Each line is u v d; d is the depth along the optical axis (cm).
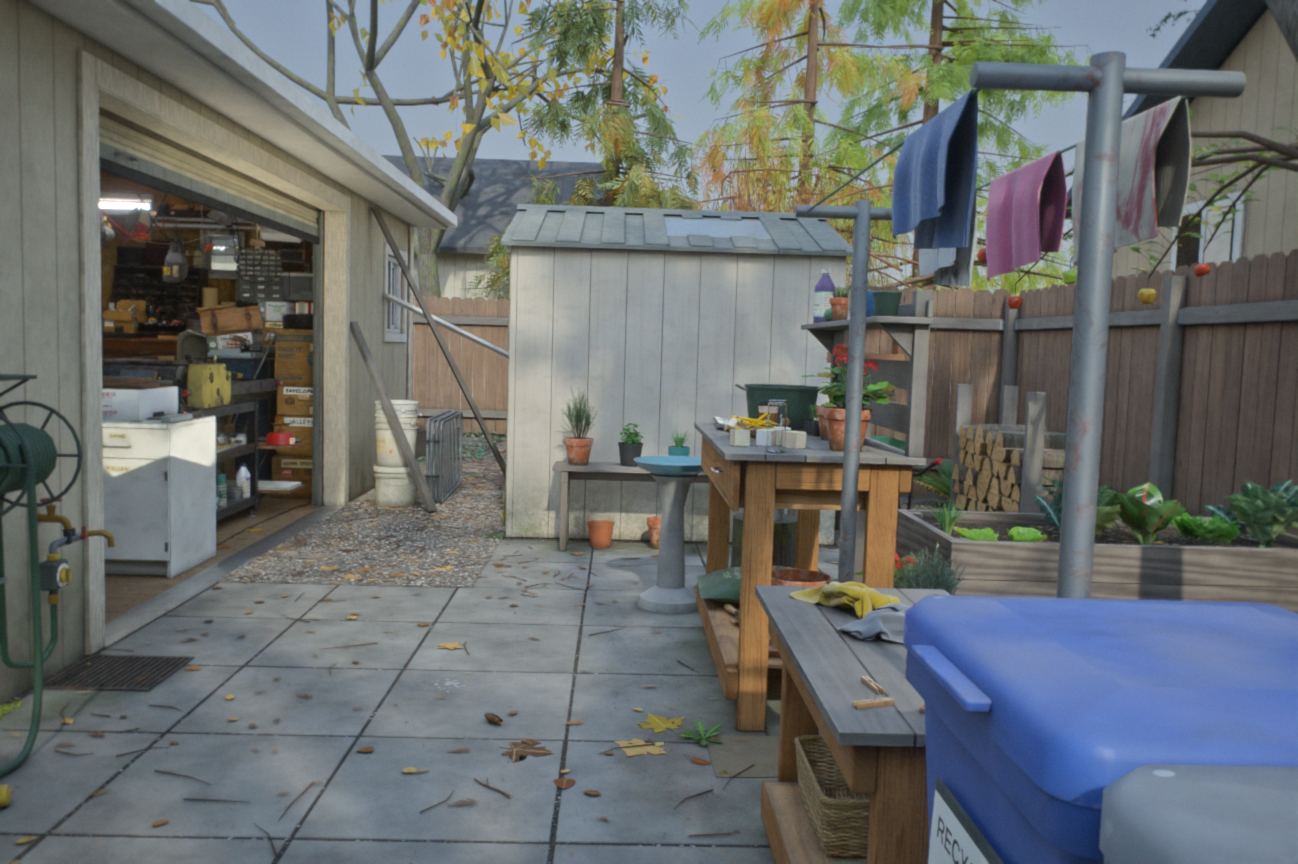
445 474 825.1
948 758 114.9
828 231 654.1
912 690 174.0
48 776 269.2
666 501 459.3
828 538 625.9
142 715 313.9
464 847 238.0
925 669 116.9
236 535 600.1
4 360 317.1
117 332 859.8
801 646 198.0
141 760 280.8
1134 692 87.6
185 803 255.9
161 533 486.4
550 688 349.7
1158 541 440.2
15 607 326.7
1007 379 826.1
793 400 396.6
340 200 682.9
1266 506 423.5
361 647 389.9
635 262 609.5
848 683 176.6
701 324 613.4
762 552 311.0
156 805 254.4
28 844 233.3
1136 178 146.4
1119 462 653.9
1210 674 92.7
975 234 221.1
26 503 331.2
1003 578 401.2
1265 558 403.2
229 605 444.5
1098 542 435.2
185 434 502.2
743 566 311.3
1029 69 128.1
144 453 483.1
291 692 338.2
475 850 236.7
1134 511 417.4
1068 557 133.4
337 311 703.6
